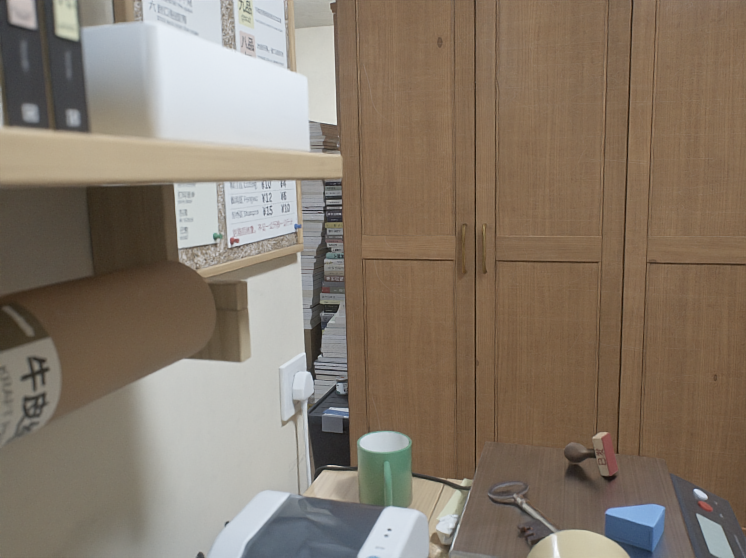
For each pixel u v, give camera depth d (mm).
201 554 649
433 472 2231
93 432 592
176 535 721
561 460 891
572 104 1923
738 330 1880
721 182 1836
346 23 2080
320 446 2638
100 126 333
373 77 2089
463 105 2009
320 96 5989
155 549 684
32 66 249
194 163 318
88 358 387
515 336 2077
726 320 1886
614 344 1982
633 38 1841
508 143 1994
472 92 1996
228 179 350
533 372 2077
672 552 670
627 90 1866
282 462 984
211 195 752
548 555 564
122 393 629
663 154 1870
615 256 1943
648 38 1830
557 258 1994
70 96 268
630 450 2015
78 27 271
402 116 2079
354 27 2075
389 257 2155
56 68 261
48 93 260
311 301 3501
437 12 1999
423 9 2010
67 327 379
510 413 2119
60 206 548
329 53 5903
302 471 1059
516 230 2026
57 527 552
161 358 466
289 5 943
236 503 850
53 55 259
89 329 393
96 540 598
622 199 1913
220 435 807
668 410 1971
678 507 760
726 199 1839
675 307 1922
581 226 1967
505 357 2096
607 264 1953
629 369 1979
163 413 693
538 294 2035
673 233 1893
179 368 720
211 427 787
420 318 2162
